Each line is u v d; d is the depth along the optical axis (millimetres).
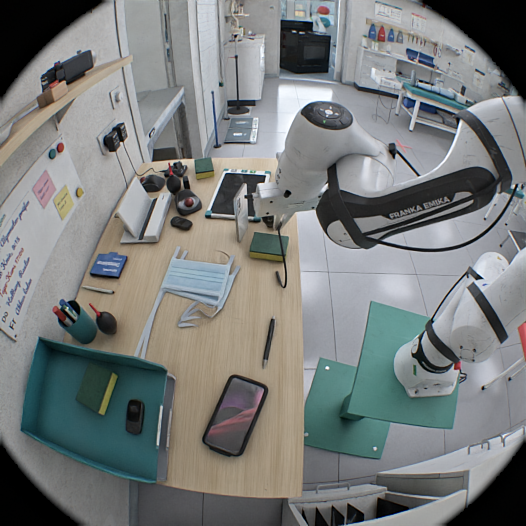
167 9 1220
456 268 1723
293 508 642
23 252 503
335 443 1116
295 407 576
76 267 769
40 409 460
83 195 761
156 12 1211
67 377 523
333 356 1396
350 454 1077
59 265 677
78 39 475
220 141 2652
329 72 4681
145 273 788
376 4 2647
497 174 213
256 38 2985
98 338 662
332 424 1175
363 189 337
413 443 1078
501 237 1941
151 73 1658
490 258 423
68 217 694
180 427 543
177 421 551
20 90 350
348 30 3234
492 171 212
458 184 237
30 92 391
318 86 3922
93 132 758
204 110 2222
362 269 1718
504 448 428
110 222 920
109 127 840
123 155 1010
